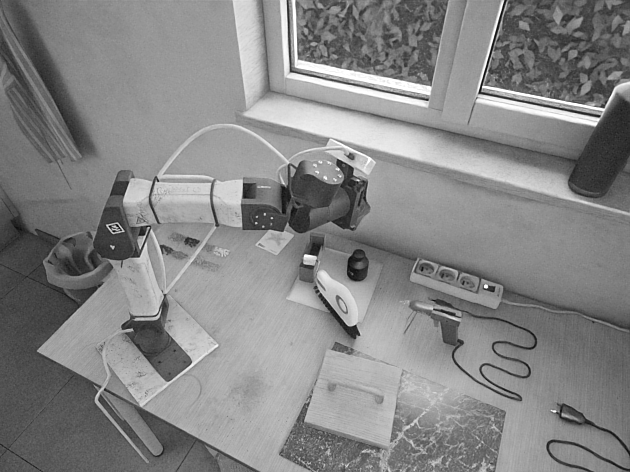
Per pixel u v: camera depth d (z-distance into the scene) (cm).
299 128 107.9
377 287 114.5
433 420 90.7
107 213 67.3
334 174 69.4
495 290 108.2
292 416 92.2
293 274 118.0
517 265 108.3
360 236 126.2
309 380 97.5
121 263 74.9
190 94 118.5
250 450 87.7
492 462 85.0
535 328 105.3
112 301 113.1
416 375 97.5
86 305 112.4
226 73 108.4
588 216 91.7
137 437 164.3
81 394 176.1
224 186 71.5
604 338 103.1
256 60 110.3
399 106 106.7
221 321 108.4
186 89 117.9
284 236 127.4
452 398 93.8
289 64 115.7
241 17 99.3
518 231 101.7
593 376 96.8
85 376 99.2
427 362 99.9
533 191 91.2
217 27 100.8
